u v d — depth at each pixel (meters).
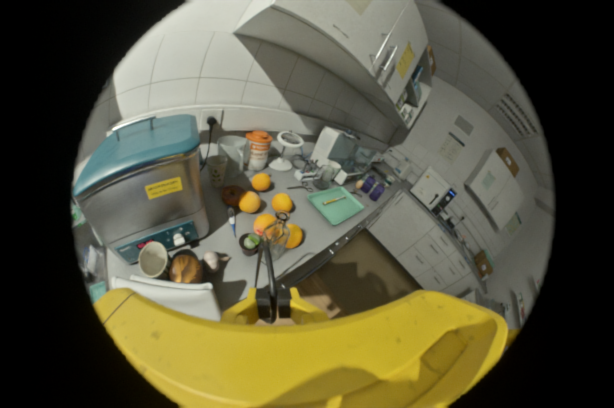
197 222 0.275
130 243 0.131
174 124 0.188
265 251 0.102
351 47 0.246
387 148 2.007
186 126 0.197
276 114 0.579
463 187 1.310
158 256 0.192
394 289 1.487
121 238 0.107
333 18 0.141
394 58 0.341
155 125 0.160
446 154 1.391
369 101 0.968
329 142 0.789
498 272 0.689
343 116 0.940
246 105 0.485
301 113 0.713
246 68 0.353
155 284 0.123
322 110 0.784
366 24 0.171
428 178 1.257
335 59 0.366
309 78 0.554
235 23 0.154
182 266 0.191
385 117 1.330
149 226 0.169
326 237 0.516
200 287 0.169
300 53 0.398
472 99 0.744
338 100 0.788
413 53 0.339
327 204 0.660
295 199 0.603
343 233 0.564
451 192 1.093
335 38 0.204
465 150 1.155
